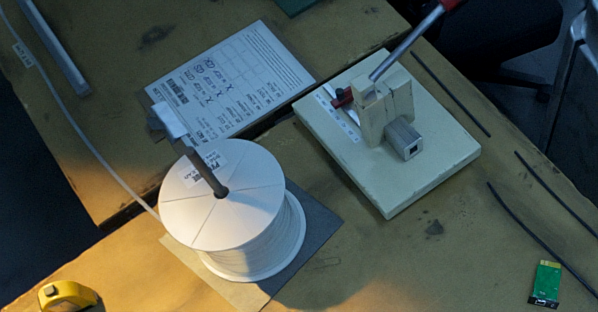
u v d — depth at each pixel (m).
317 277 0.927
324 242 0.945
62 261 1.856
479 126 1.022
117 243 0.941
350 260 0.938
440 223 0.963
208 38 1.086
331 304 0.912
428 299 0.918
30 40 1.084
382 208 0.926
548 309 0.917
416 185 0.940
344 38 1.090
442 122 0.982
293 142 1.010
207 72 1.054
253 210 0.812
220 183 0.800
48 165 1.976
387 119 0.925
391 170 0.949
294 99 1.044
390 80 0.875
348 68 1.075
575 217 0.968
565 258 0.945
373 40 1.089
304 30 1.095
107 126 1.017
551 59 2.162
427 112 0.988
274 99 1.035
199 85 1.044
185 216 0.807
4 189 1.943
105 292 0.912
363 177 0.943
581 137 1.233
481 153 1.009
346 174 0.990
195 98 1.034
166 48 1.078
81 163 0.991
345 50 1.080
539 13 1.641
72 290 0.855
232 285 0.917
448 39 1.600
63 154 0.997
